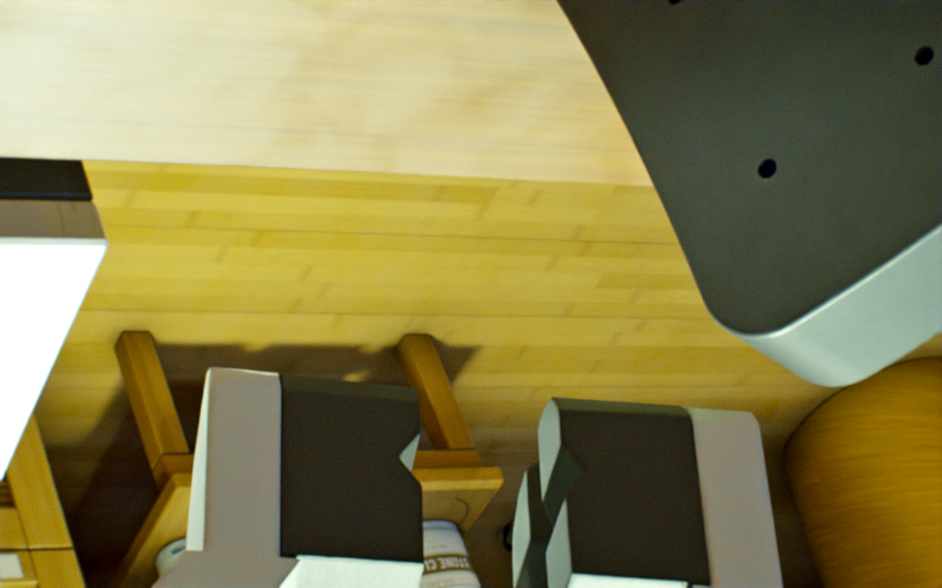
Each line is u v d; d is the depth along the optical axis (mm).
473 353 2077
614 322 2113
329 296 1944
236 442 166
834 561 2298
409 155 610
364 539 163
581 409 174
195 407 2002
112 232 1789
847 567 2276
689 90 529
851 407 2326
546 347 2108
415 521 165
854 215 497
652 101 534
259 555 160
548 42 594
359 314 1977
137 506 2089
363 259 1920
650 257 2053
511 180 1904
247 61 563
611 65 543
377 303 1973
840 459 2312
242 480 164
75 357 1893
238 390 170
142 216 1787
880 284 495
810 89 512
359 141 599
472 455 1962
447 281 1982
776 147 512
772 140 513
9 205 657
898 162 495
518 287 2023
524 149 624
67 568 1631
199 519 167
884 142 498
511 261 1990
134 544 1853
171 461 1823
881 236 492
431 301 1996
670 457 172
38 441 1690
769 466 2416
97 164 1724
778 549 2569
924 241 487
